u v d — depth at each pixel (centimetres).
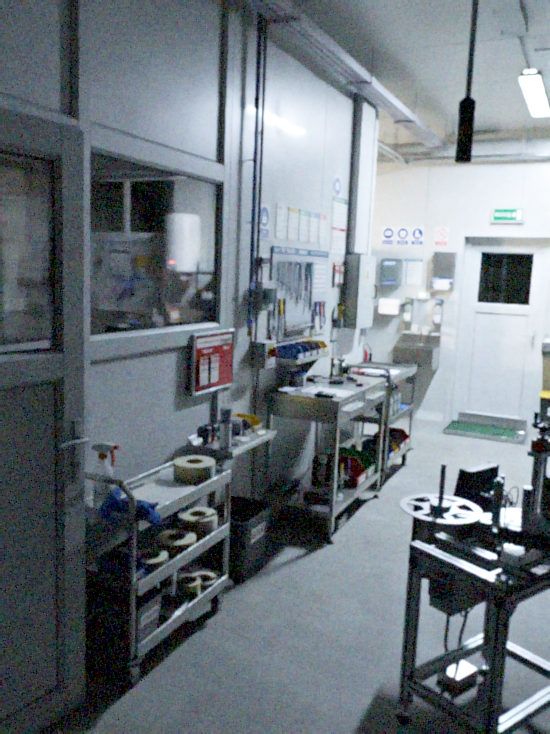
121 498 253.2
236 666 277.4
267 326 407.3
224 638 297.9
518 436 672.0
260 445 415.3
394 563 381.8
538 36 422.4
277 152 395.9
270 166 389.5
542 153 662.8
